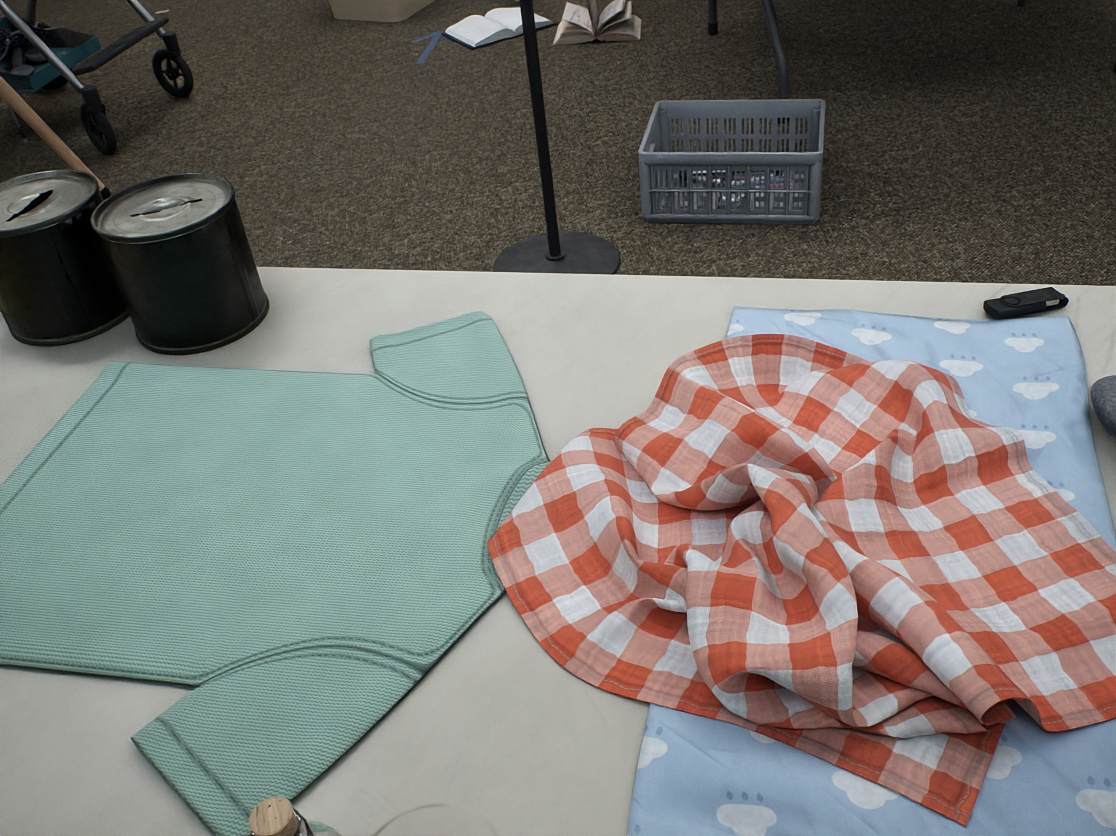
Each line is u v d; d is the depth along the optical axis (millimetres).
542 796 484
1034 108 2774
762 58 3213
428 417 705
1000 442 615
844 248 2303
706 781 480
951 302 766
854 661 503
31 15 3341
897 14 3411
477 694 532
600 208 2545
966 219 2356
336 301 841
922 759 479
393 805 487
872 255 2271
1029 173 2498
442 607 572
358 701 527
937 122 2758
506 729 514
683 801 473
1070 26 3202
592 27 3419
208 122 3195
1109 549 566
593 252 2352
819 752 486
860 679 507
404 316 815
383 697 528
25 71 3080
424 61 3448
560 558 594
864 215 2409
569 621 561
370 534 622
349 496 650
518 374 735
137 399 751
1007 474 616
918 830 454
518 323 794
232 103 3302
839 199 2478
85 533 644
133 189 808
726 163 2335
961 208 2396
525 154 2821
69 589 608
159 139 3124
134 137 3153
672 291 810
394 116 3106
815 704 480
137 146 3096
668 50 3335
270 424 714
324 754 505
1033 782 467
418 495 645
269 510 646
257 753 510
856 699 495
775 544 520
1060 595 543
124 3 4280
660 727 505
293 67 3511
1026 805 459
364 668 545
